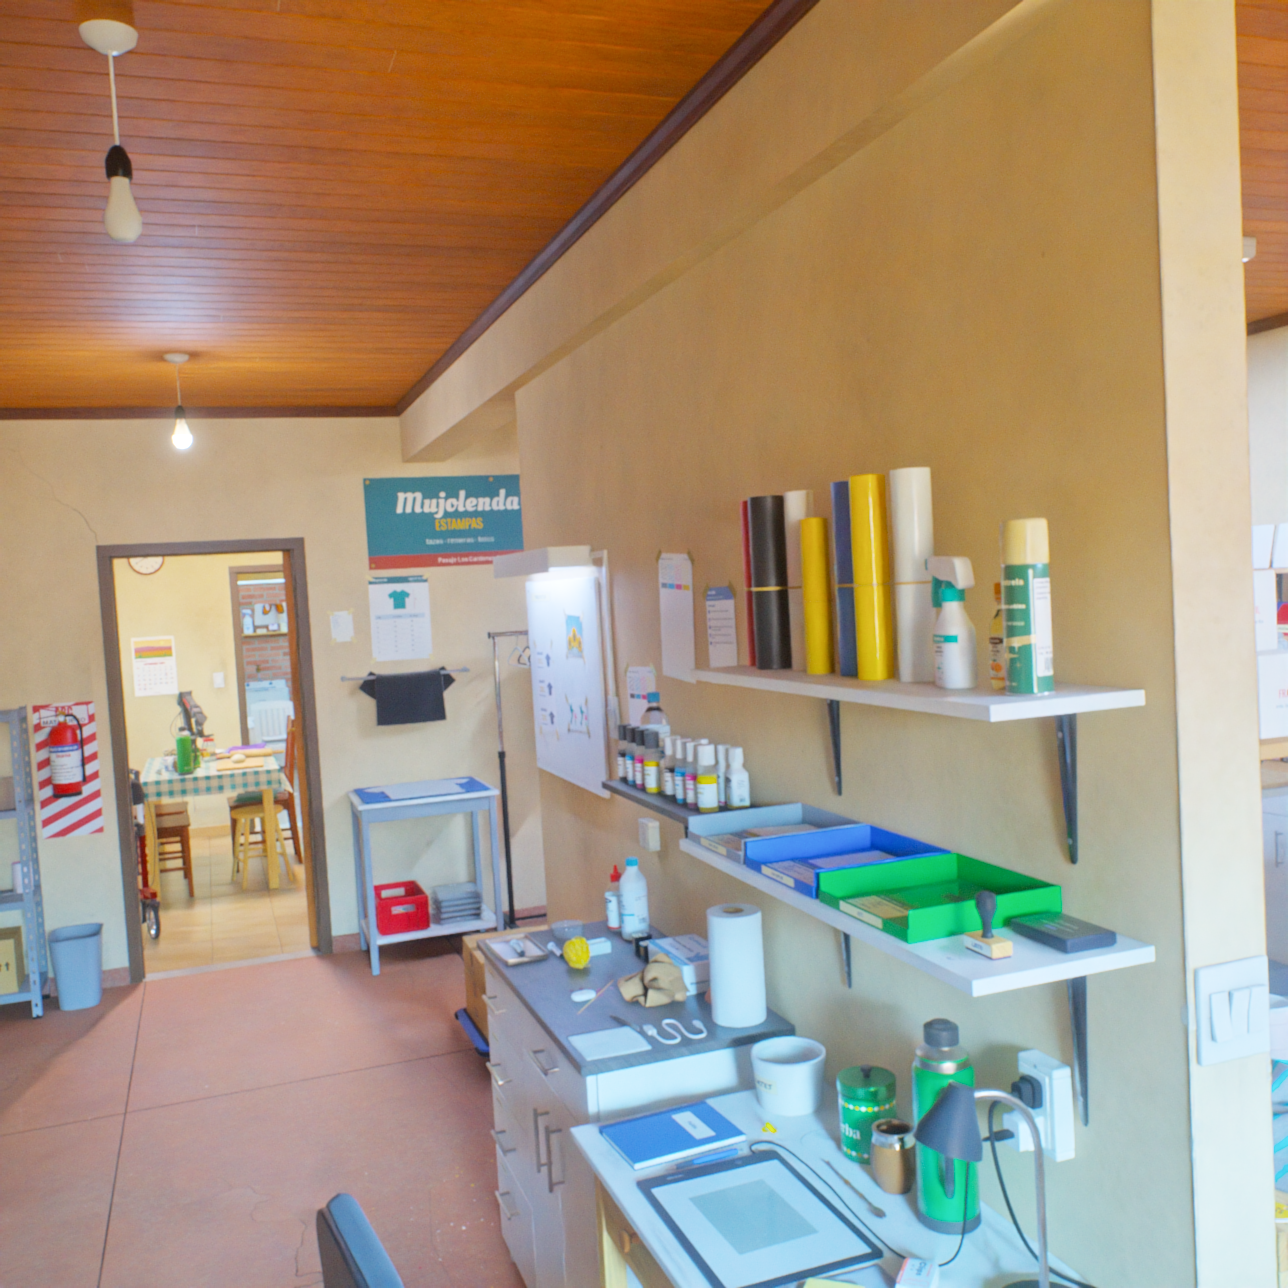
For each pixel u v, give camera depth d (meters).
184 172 2.663
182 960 6.062
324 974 5.699
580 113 2.460
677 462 2.793
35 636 5.556
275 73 2.194
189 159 2.588
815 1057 2.237
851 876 1.756
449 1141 3.878
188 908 7.116
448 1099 4.202
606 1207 2.092
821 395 2.137
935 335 1.801
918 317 1.839
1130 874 1.493
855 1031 2.183
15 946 5.335
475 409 4.472
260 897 7.284
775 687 1.889
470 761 6.250
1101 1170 1.583
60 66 2.117
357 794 5.858
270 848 7.468
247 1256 3.260
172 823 7.419
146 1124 4.140
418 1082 4.364
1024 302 1.605
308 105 2.343
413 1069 4.487
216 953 6.151
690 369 2.684
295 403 5.797
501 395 4.189
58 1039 5.026
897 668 1.964
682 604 2.821
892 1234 1.756
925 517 1.687
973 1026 1.834
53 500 5.567
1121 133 1.421
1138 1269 1.530
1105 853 1.533
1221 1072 1.436
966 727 1.796
